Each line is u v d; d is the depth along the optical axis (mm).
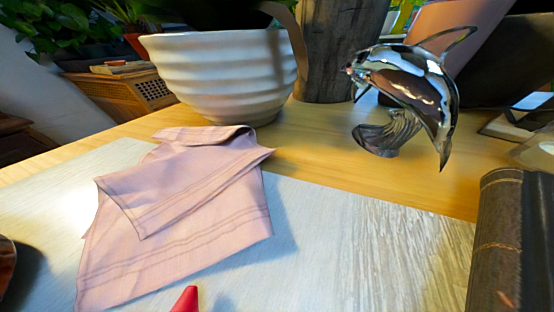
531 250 65
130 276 80
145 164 130
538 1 173
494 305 53
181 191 119
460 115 219
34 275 84
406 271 79
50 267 87
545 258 61
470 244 88
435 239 91
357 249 88
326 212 107
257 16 143
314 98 271
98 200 118
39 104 974
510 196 86
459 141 169
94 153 175
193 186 123
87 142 198
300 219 104
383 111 239
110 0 746
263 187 119
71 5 770
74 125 1129
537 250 64
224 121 185
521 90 206
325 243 91
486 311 53
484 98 223
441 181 126
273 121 226
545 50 171
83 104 1135
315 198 116
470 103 234
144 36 120
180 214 103
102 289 76
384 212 105
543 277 57
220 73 128
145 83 900
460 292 72
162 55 126
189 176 132
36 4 720
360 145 169
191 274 82
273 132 200
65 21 792
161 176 127
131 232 97
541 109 152
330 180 131
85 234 99
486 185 104
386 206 109
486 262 65
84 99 1131
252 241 81
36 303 75
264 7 106
